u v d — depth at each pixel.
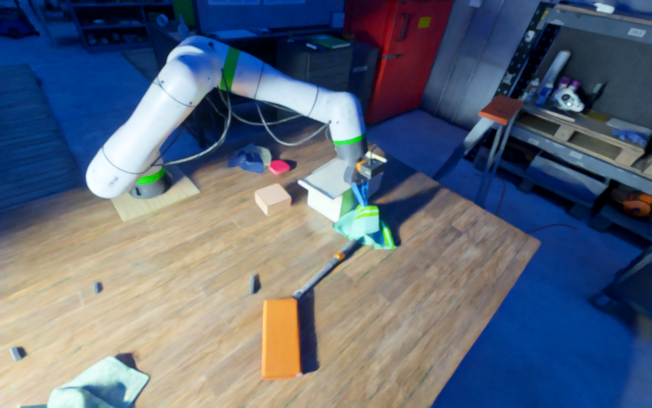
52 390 0.636
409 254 1.024
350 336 0.787
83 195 1.088
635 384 1.535
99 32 4.694
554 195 2.783
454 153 2.039
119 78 3.865
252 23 2.333
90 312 0.769
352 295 0.881
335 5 2.757
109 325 0.749
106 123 2.985
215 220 1.057
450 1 3.134
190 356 0.713
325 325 0.804
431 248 1.056
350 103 0.828
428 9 2.961
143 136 0.764
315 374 0.709
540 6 2.221
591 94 2.432
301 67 2.162
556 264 2.120
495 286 0.957
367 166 0.869
